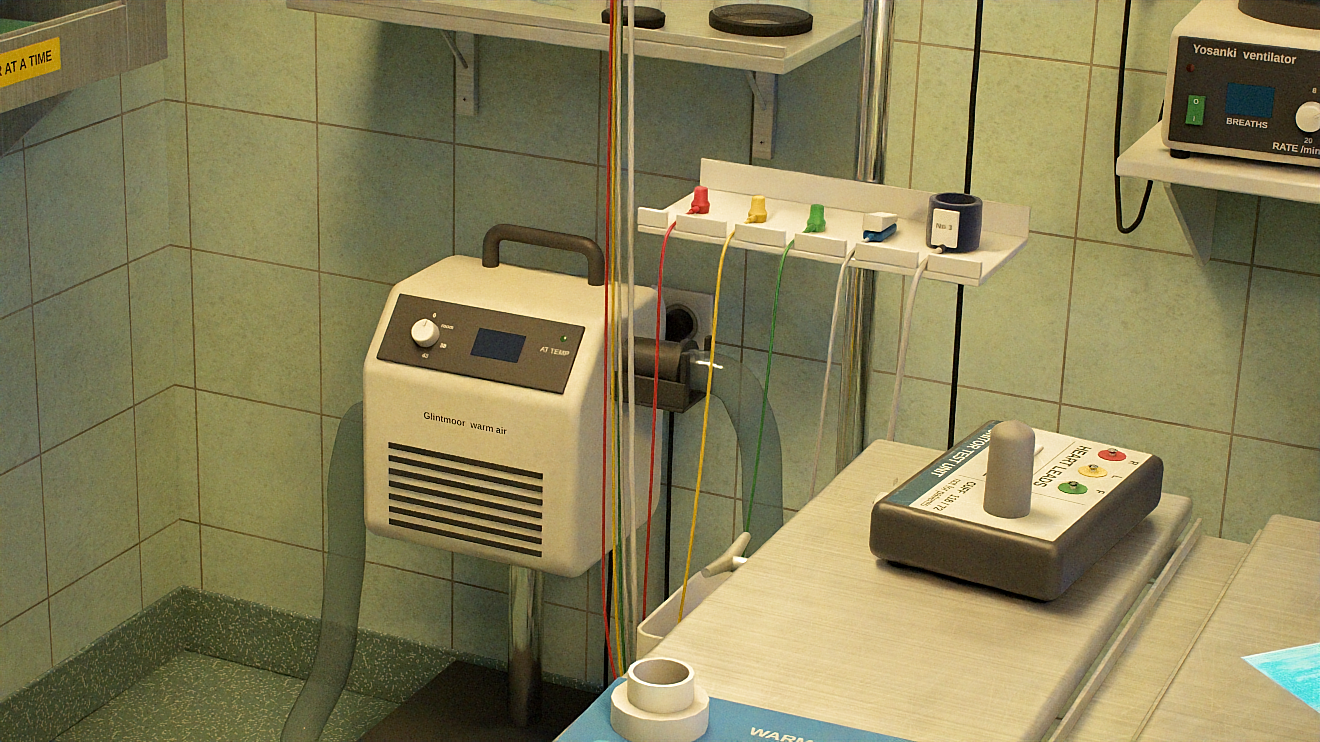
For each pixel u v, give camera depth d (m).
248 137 3.305
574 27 2.788
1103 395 2.918
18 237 3.110
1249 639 1.760
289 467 3.440
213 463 3.492
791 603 1.791
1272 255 2.786
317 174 3.277
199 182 3.359
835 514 1.945
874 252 2.319
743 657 1.708
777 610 1.780
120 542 3.424
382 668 3.469
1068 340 2.915
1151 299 2.859
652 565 3.244
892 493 1.859
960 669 1.702
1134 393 2.901
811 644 1.730
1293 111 2.444
